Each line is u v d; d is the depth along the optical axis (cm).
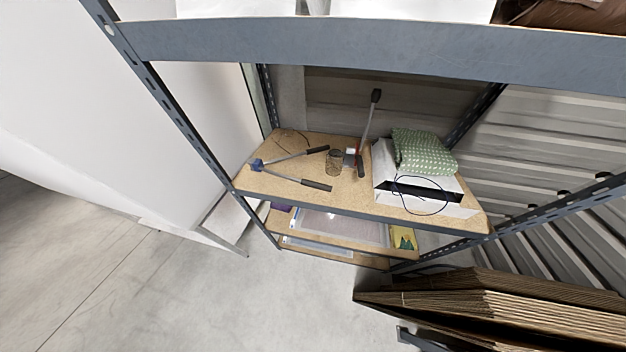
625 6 13.6
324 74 56.2
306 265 109.6
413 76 51.4
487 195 84.8
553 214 27.6
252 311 90.2
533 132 55.9
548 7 15.2
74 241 114.6
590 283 58.8
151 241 117.5
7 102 20.9
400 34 14.0
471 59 14.1
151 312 87.4
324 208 45.6
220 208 116.4
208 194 64.6
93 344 76.3
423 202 40.0
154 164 42.7
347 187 49.3
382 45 14.9
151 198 43.3
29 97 22.6
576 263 63.8
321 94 61.4
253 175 52.3
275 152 61.6
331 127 72.6
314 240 75.2
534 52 12.7
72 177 33.7
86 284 95.2
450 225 40.3
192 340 80.0
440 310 27.0
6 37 19.9
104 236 118.6
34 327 79.0
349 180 51.5
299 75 57.4
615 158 54.2
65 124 26.6
